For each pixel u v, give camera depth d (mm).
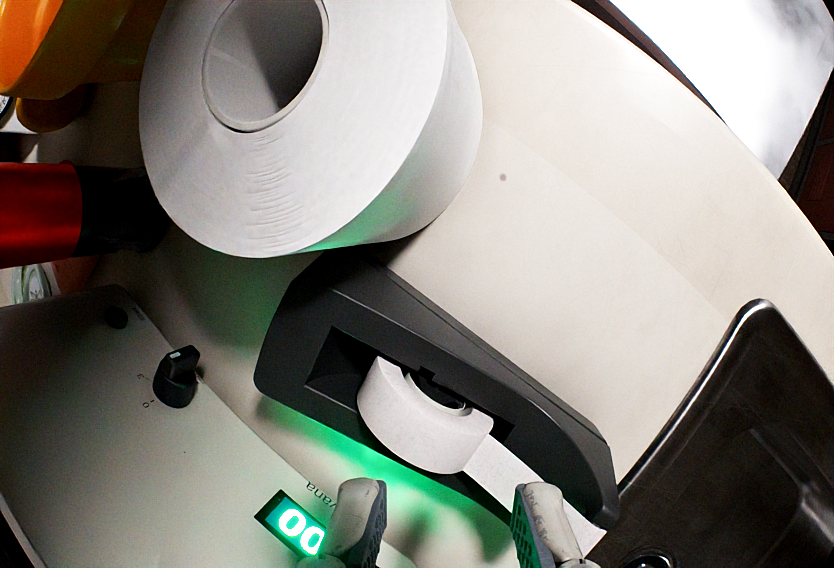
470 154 182
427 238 209
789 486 303
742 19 211
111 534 122
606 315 191
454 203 204
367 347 196
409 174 118
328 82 109
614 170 182
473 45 192
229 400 251
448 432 152
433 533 226
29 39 152
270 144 115
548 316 198
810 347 158
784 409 164
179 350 204
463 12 191
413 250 211
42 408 138
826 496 207
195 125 121
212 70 122
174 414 201
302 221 115
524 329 202
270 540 176
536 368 202
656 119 174
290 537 183
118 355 202
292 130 113
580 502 148
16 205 135
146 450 170
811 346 158
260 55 143
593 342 194
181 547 142
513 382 174
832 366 153
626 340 189
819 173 671
